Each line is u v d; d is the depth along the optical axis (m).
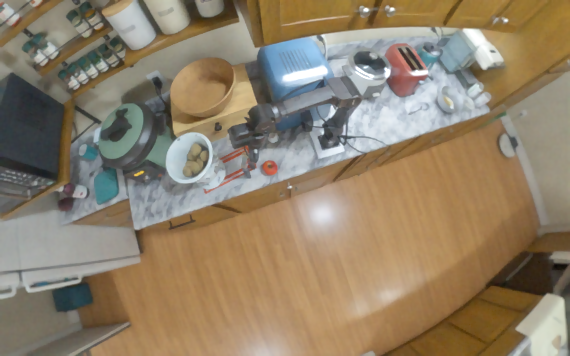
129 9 0.383
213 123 0.839
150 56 0.703
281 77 0.724
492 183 1.957
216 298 1.640
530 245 1.789
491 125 2.143
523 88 0.829
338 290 1.690
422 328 1.600
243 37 0.821
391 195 1.890
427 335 1.433
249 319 1.610
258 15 0.465
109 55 0.556
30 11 0.269
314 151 0.992
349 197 1.875
